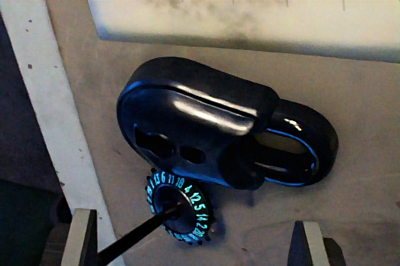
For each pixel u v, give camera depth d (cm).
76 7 23.0
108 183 29.8
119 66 24.2
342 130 22.2
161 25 22.0
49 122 28.3
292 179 23.2
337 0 18.8
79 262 17.6
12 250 183.4
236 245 29.3
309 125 21.5
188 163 23.2
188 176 23.7
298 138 21.7
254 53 21.4
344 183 24.0
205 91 21.7
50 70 25.9
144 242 32.2
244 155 23.4
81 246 18.3
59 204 189.0
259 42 21.0
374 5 18.4
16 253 182.4
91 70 25.0
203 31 21.5
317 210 25.6
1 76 175.4
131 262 34.1
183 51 22.5
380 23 18.7
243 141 23.1
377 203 24.0
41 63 25.8
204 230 26.5
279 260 28.9
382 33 18.9
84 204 31.9
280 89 22.0
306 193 25.1
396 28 18.6
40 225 190.6
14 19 24.6
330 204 25.0
